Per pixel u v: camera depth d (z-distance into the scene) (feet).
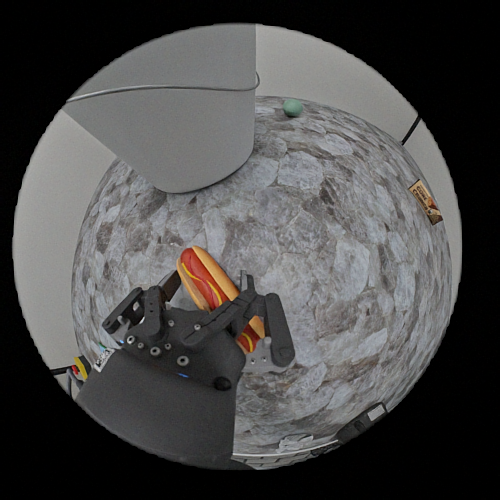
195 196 0.650
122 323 0.215
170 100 0.171
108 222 0.752
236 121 0.350
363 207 0.510
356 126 0.746
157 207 0.676
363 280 0.428
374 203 0.504
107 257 0.661
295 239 0.526
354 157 0.607
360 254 0.460
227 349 0.187
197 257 0.468
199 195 0.648
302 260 0.500
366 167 0.573
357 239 0.479
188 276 0.468
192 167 0.463
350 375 0.292
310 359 0.380
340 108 0.880
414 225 0.396
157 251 0.601
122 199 0.784
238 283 0.513
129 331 0.190
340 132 0.704
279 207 0.571
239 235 0.562
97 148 0.801
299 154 0.649
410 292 0.315
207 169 0.506
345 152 0.626
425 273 0.284
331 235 0.506
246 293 0.330
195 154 0.404
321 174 0.593
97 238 0.742
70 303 0.636
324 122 0.763
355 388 0.240
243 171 0.653
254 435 0.222
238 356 0.174
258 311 0.322
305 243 0.515
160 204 0.678
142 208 0.701
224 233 0.574
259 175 0.633
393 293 0.361
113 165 1.098
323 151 0.642
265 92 1.030
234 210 0.596
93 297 0.606
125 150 0.281
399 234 0.425
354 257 0.463
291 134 0.717
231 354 0.177
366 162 0.585
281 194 0.587
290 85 0.816
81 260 0.741
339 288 0.444
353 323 0.386
